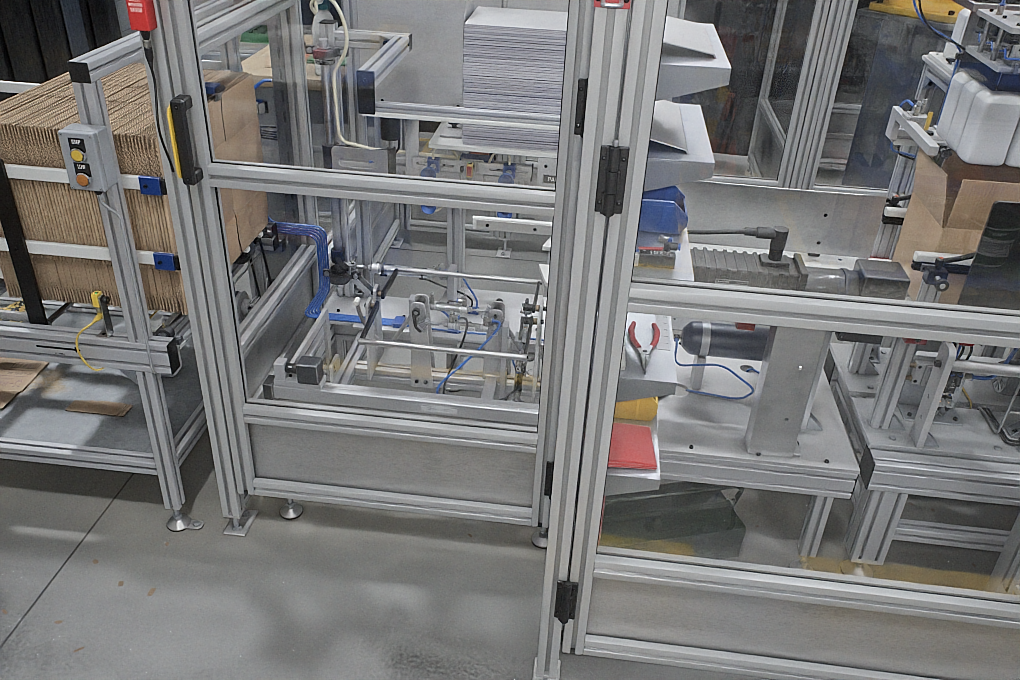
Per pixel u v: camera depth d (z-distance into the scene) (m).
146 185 1.848
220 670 1.930
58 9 5.419
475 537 2.313
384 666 1.955
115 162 1.800
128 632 2.008
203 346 1.995
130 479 2.454
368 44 2.278
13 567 2.162
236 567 2.189
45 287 2.057
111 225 1.856
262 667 1.940
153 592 2.108
